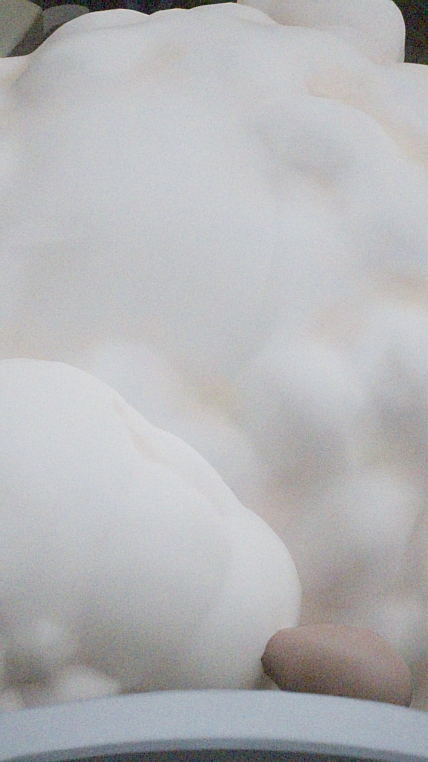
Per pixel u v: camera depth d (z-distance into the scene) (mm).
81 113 151
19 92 157
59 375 134
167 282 140
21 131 152
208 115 149
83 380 134
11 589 125
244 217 143
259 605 132
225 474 136
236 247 141
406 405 139
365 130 148
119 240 142
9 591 125
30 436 128
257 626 132
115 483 129
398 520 140
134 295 140
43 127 152
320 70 156
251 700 53
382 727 52
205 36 156
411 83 156
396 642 141
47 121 152
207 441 136
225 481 136
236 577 131
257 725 51
